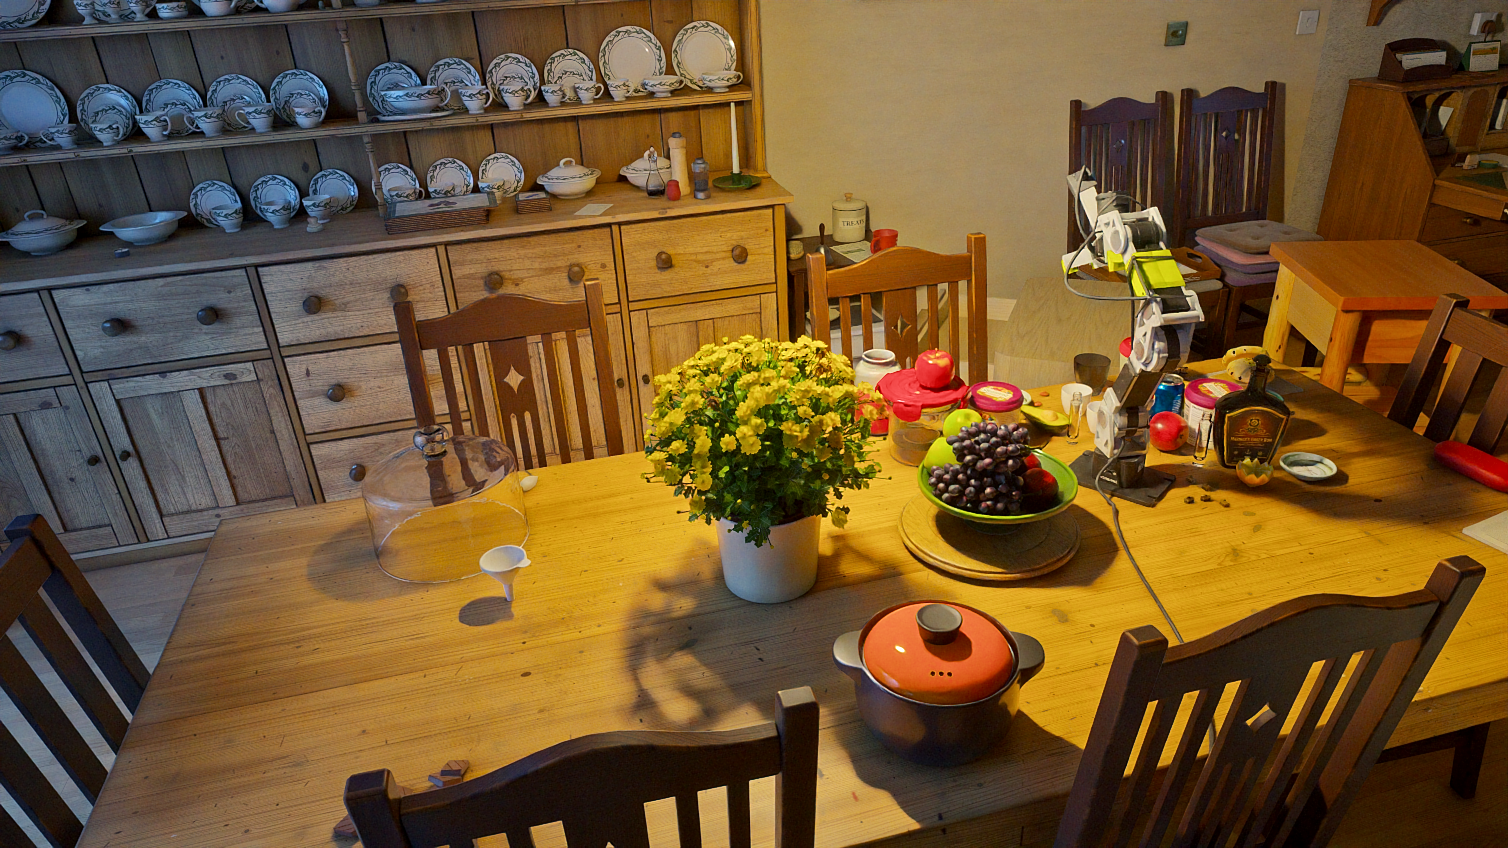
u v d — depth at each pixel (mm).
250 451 3094
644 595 1605
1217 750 1112
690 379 1596
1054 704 1338
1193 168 3920
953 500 1628
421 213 2944
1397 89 3811
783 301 3320
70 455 2959
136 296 2802
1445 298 1979
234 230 3052
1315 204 4281
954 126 3701
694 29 3269
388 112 3093
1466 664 1370
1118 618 1495
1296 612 980
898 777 1237
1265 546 1645
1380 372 3529
